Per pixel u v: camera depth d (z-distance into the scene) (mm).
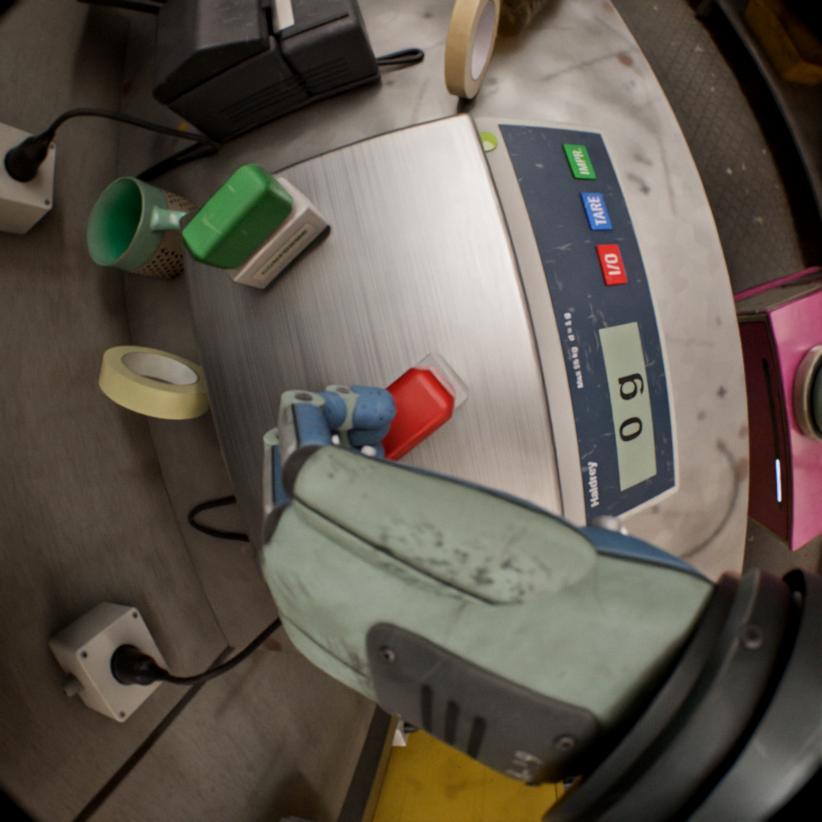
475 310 224
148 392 282
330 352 243
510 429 229
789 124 704
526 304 219
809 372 455
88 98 311
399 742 789
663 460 269
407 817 584
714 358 292
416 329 232
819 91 617
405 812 600
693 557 317
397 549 57
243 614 424
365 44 251
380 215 226
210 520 411
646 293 258
